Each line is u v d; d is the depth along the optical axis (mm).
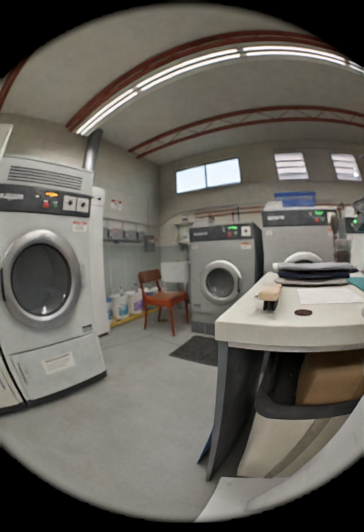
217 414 302
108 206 2917
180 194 3861
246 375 483
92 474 258
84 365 1065
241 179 3190
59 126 1767
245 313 302
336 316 215
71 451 375
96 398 957
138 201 3555
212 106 1990
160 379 1314
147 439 646
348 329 174
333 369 308
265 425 262
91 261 2001
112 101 1436
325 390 294
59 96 1140
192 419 844
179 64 970
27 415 476
